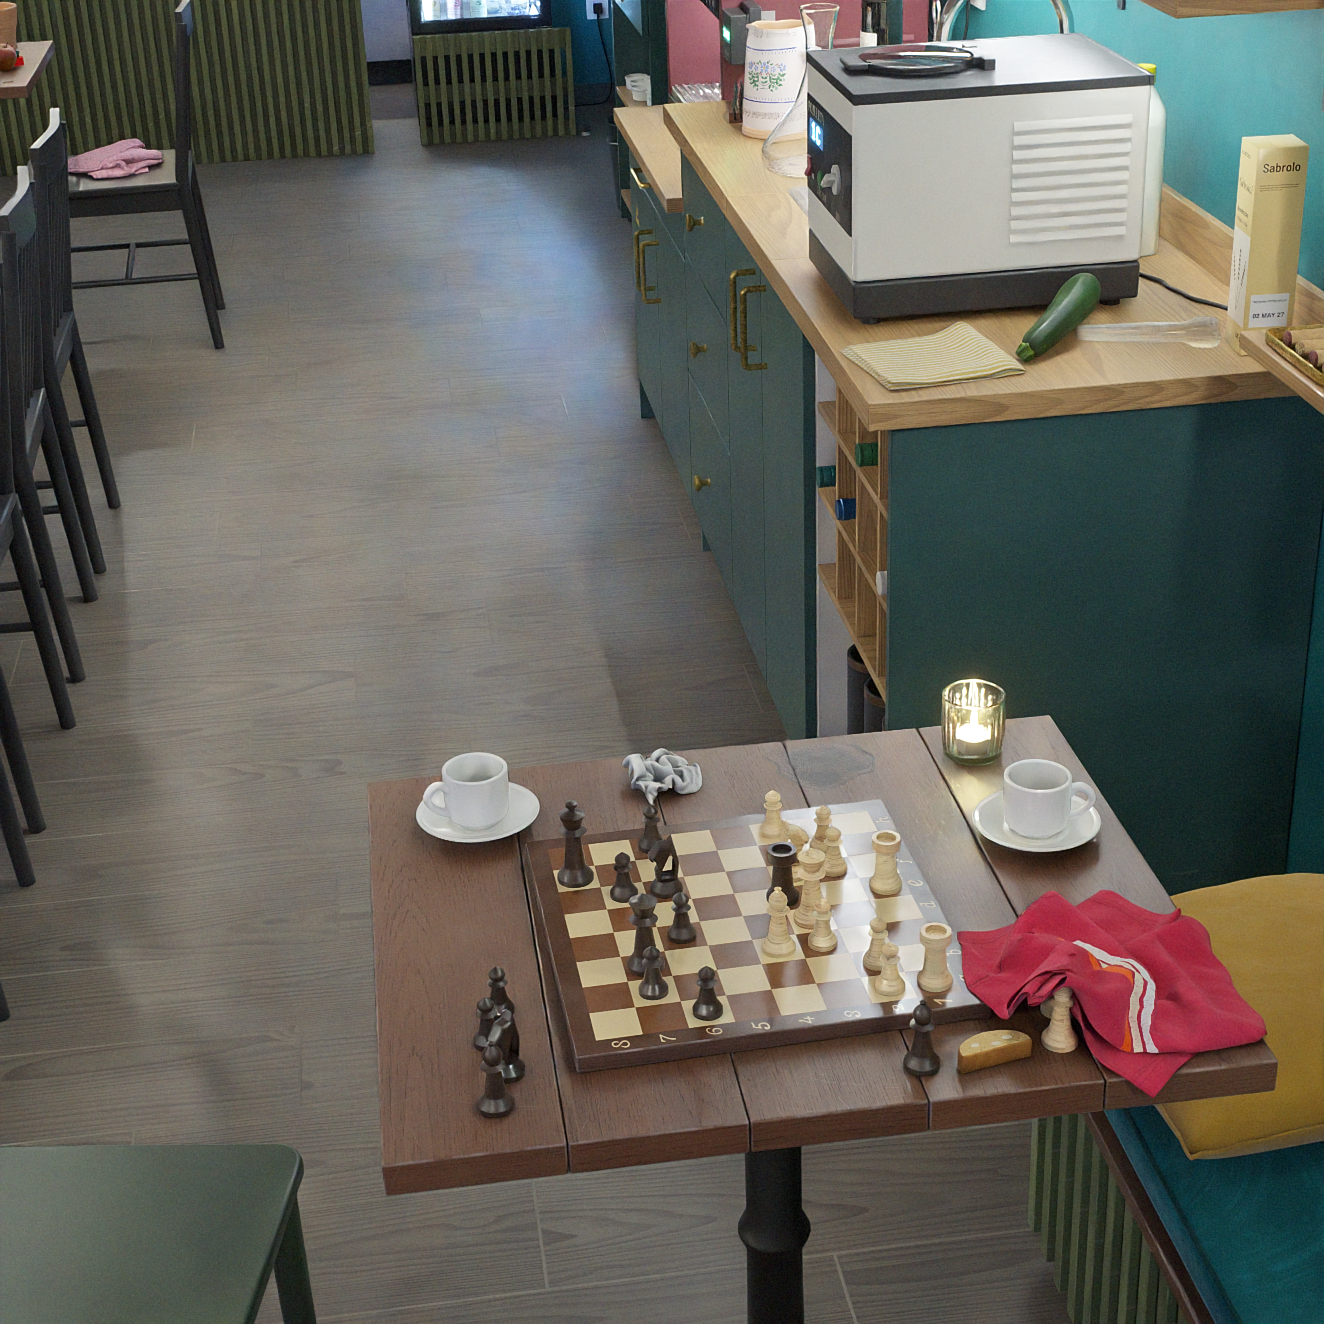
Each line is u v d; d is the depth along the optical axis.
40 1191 2.077
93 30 7.646
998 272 2.860
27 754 3.849
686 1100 1.697
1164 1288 2.082
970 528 2.705
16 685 4.099
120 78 7.706
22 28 7.590
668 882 1.929
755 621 3.815
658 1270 2.611
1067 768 2.148
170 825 3.606
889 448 2.654
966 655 2.781
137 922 3.343
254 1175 2.086
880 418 2.614
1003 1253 2.617
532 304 6.190
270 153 7.910
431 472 5.025
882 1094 1.695
